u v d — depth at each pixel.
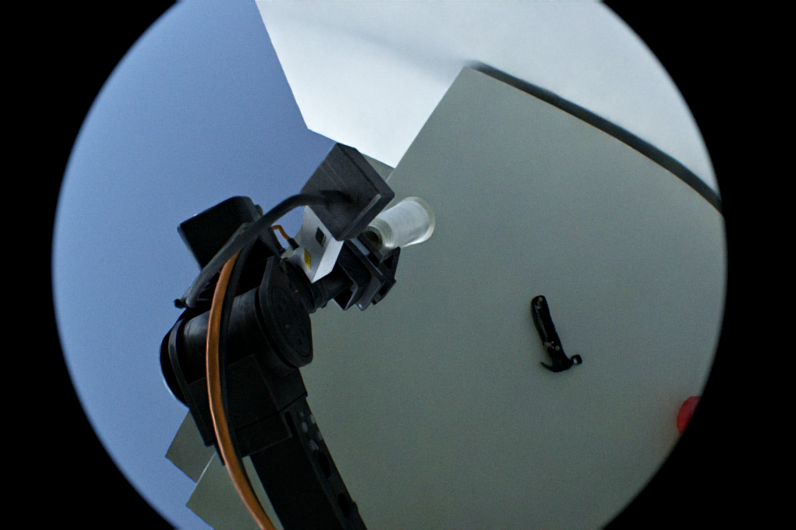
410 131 1.204
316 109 1.400
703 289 0.589
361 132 1.393
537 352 0.575
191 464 1.205
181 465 1.203
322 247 0.202
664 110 0.585
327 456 0.173
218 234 0.206
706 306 0.578
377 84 1.049
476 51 0.742
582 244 0.627
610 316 0.586
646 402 0.538
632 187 0.658
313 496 0.146
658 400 0.536
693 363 0.549
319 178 0.174
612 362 0.562
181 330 0.162
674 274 0.601
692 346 0.558
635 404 0.538
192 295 0.143
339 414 0.560
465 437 0.541
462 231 0.643
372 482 0.526
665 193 0.652
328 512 0.144
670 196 0.650
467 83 0.746
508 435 0.538
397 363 0.580
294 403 0.167
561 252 0.624
